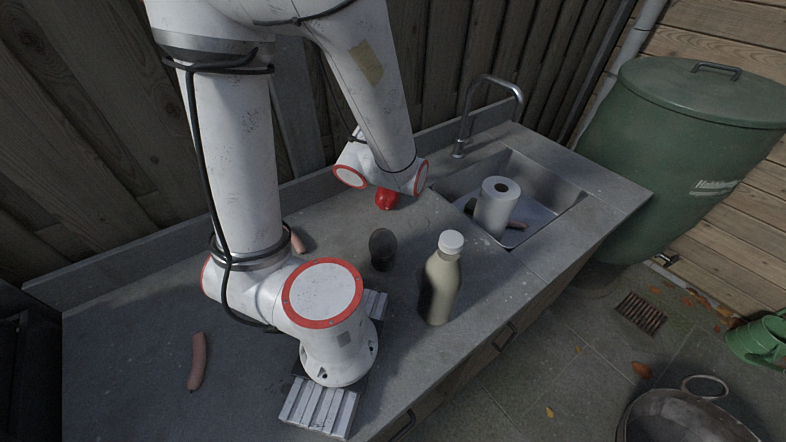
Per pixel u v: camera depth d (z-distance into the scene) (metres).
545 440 1.292
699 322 1.681
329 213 0.904
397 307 0.699
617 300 1.763
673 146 1.059
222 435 0.526
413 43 0.889
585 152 1.352
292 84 0.724
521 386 1.434
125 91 0.572
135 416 0.542
